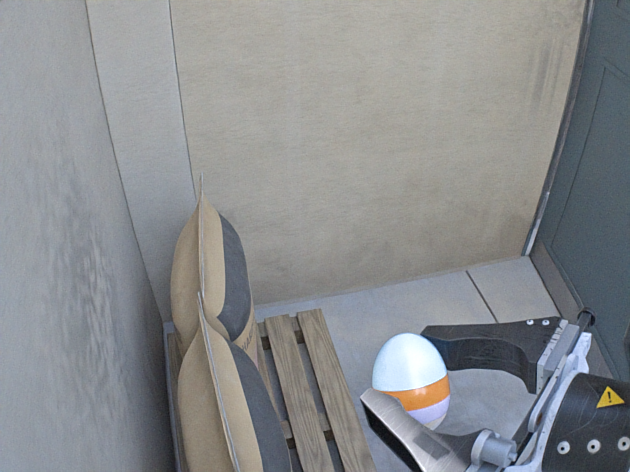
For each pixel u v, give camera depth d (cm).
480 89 139.2
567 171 158.9
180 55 113.5
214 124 128.1
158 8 104.3
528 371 25.2
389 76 130.5
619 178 128.4
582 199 150.7
